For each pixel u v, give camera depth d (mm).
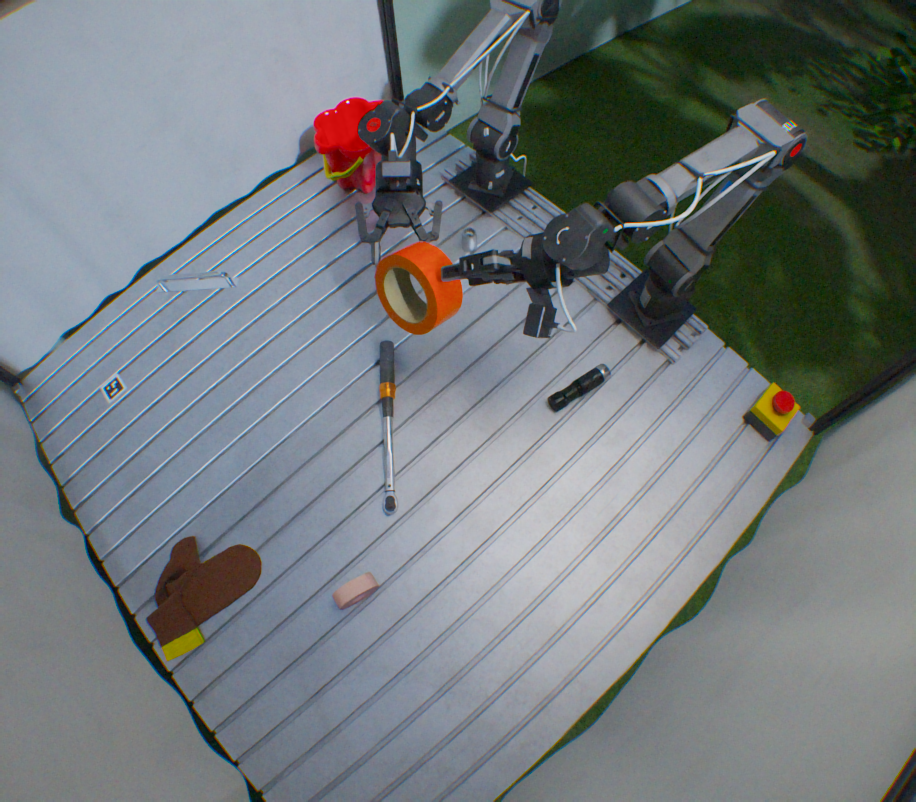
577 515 879
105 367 1009
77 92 729
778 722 356
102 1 649
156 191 992
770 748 337
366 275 1070
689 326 1003
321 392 974
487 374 980
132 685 689
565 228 609
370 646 809
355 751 742
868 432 723
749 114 634
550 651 797
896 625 325
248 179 1147
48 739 449
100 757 504
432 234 832
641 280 1021
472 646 804
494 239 1097
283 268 1087
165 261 1108
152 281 1088
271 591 840
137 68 780
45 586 661
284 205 1153
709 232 801
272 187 1178
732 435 923
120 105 808
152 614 806
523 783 702
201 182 1068
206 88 909
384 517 886
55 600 665
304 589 842
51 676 547
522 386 969
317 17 959
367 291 1055
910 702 244
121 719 593
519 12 755
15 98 656
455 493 899
